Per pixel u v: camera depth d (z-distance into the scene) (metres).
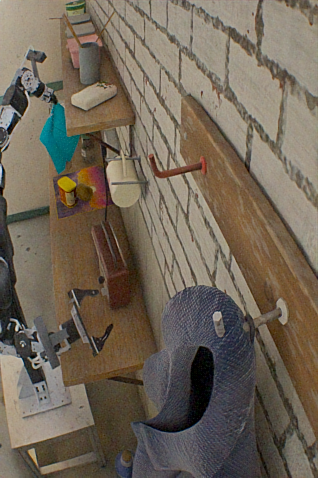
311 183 0.280
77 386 1.506
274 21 0.283
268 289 0.334
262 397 0.425
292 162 0.304
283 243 0.307
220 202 0.427
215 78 0.439
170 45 0.594
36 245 2.802
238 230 0.387
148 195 0.970
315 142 0.265
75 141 1.476
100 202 1.631
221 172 0.410
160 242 0.904
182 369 0.355
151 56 0.731
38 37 2.239
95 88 1.046
